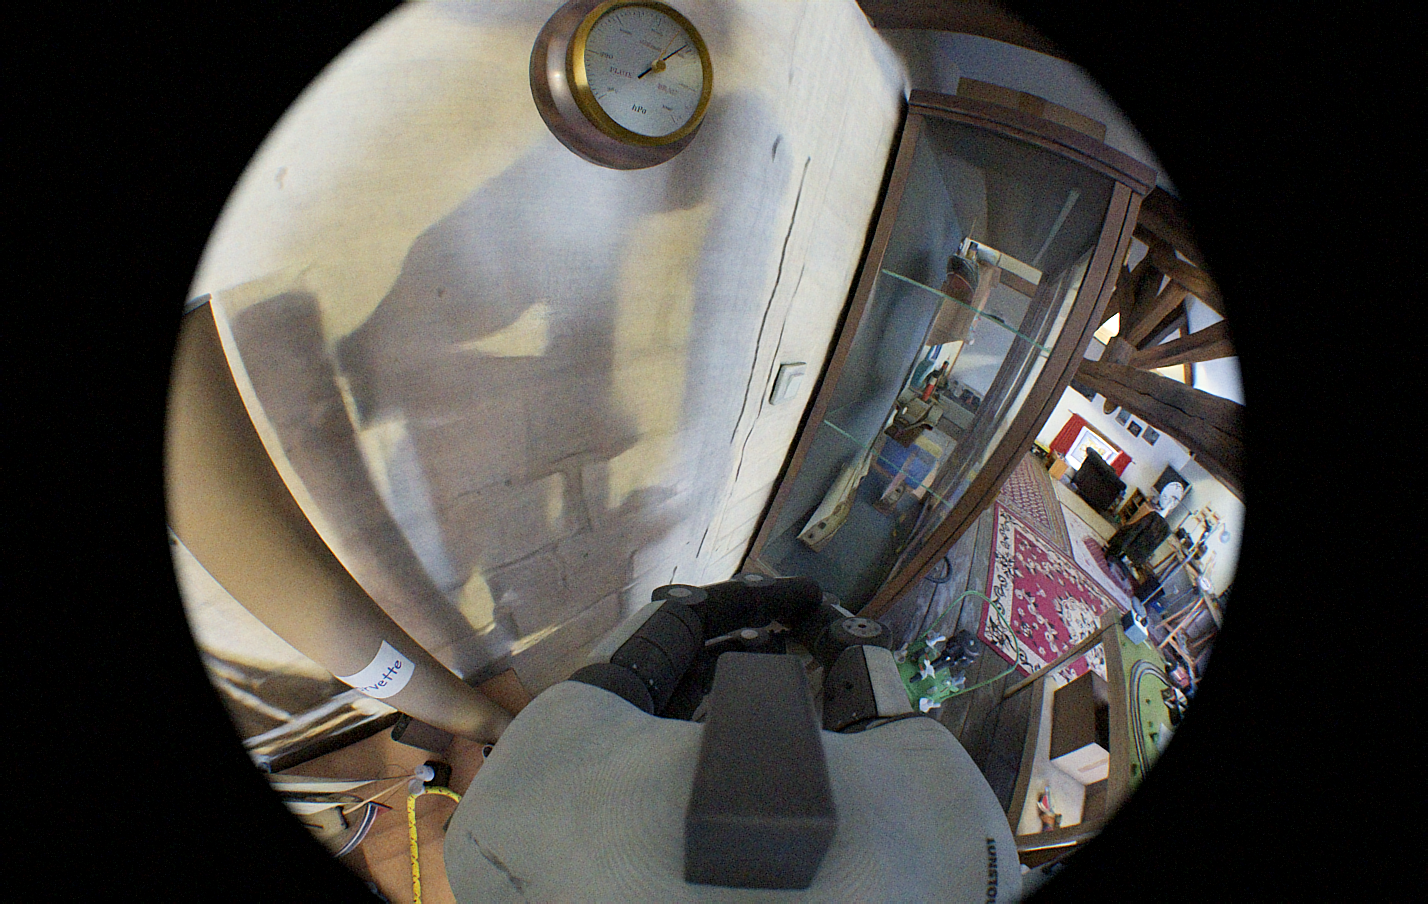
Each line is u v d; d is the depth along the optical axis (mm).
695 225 293
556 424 324
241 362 81
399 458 215
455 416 239
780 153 292
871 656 96
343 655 108
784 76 222
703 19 141
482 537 322
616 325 307
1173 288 698
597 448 386
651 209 252
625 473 443
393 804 200
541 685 622
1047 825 374
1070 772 504
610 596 614
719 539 851
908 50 263
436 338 195
